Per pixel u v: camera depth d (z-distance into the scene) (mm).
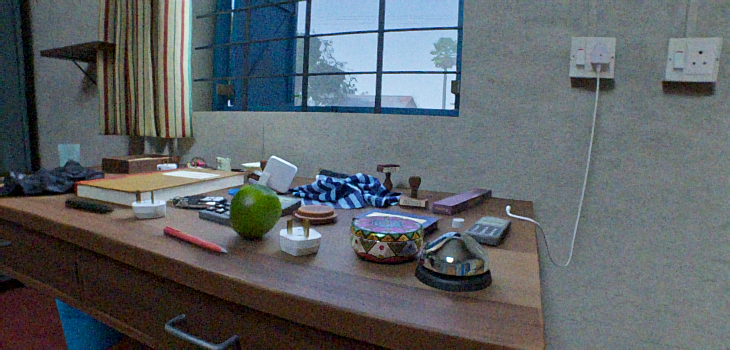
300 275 386
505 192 893
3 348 1272
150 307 469
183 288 434
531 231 589
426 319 304
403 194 879
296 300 338
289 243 439
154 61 1181
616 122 776
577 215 832
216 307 414
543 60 822
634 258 789
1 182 775
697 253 736
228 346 388
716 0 673
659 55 724
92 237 470
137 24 1186
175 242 459
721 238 715
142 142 1396
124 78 1252
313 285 363
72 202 592
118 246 445
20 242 618
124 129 1276
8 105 1597
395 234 415
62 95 1620
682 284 753
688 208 734
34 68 1707
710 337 741
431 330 290
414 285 373
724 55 679
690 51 673
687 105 714
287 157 1125
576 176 824
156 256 414
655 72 731
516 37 839
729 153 694
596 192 810
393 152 993
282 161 804
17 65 1612
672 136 733
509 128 872
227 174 871
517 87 853
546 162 847
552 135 835
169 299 448
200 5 1317
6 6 1555
